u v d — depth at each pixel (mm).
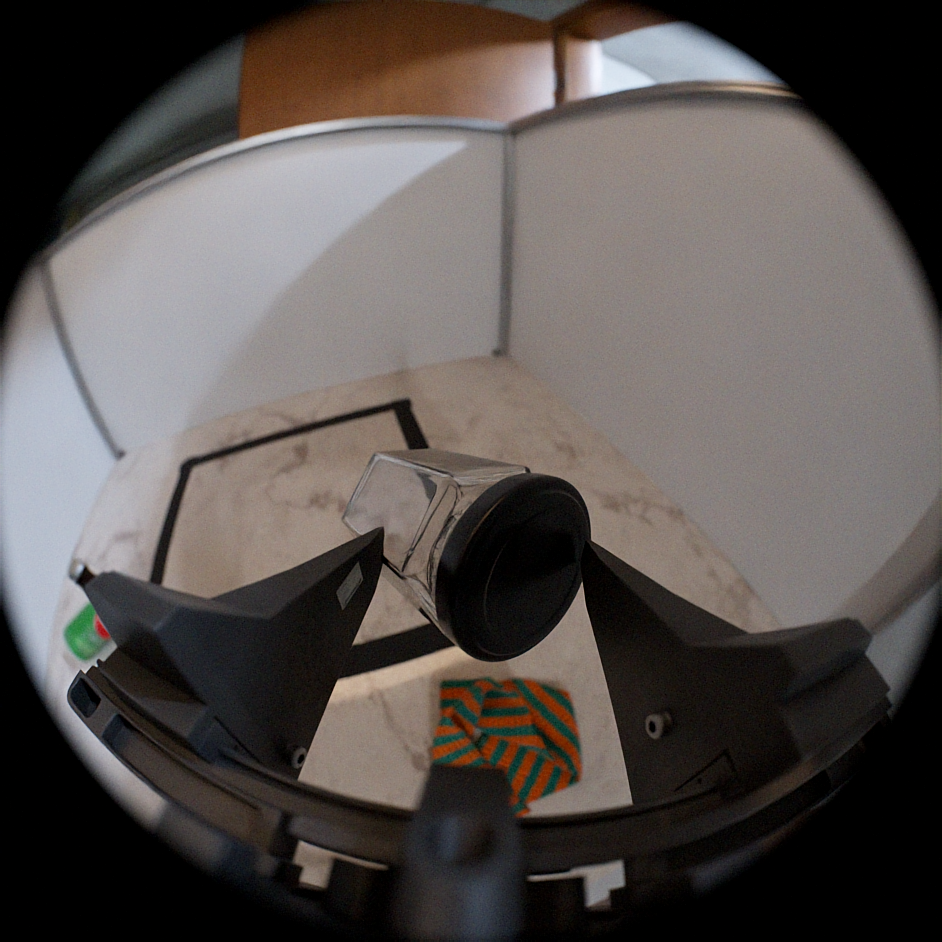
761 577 347
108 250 324
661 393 474
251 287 573
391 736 261
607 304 522
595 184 425
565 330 658
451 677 315
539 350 775
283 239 541
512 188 629
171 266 446
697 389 406
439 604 82
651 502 504
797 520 286
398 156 515
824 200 130
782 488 305
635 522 474
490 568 81
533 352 803
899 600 125
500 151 571
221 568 398
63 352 355
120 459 594
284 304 632
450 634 82
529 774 228
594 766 230
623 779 214
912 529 125
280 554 427
